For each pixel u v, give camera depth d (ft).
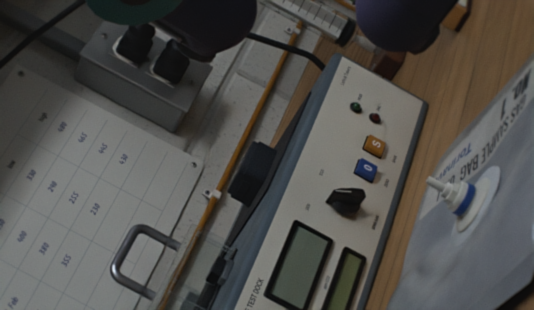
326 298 2.022
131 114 3.291
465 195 1.600
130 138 3.222
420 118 2.444
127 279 2.173
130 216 3.050
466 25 2.539
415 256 1.789
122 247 2.217
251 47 3.672
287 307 1.980
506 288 1.287
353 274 2.084
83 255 2.913
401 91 2.475
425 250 1.756
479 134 1.740
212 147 3.332
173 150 3.256
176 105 3.205
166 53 3.189
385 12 0.513
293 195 2.158
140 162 3.181
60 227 2.939
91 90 3.290
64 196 3.007
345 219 2.170
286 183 2.171
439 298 1.486
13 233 2.870
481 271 1.378
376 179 2.271
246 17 0.536
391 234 2.182
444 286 1.488
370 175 2.252
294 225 2.101
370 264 2.123
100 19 3.489
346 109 2.367
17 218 2.904
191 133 3.335
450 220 1.717
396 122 2.403
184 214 3.136
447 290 1.468
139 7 0.506
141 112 3.280
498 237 1.365
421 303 1.556
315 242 2.098
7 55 3.086
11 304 2.738
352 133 2.328
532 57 1.713
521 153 1.506
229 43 0.540
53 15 3.423
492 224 1.411
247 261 2.019
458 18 2.562
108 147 3.171
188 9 0.515
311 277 2.042
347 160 2.273
